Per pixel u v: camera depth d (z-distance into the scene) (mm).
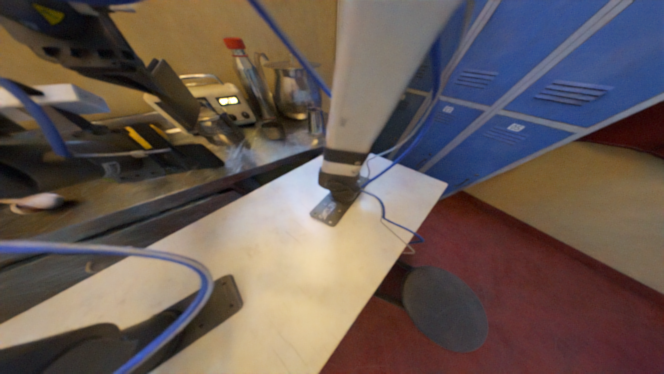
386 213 302
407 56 77
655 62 335
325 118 603
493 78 527
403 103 829
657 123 514
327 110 826
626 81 369
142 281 216
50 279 340
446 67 604
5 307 338
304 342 175
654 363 656
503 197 1052
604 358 665
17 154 110
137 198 309
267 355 168
